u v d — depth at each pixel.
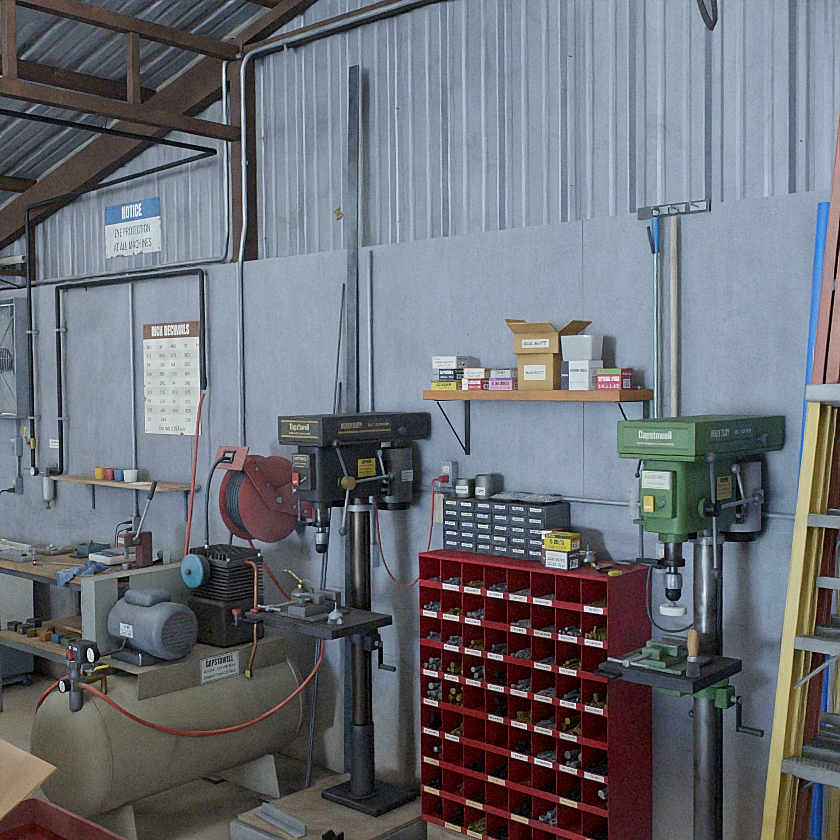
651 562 3.273
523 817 3.965
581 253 4.069
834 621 2.887
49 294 6.613
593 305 4.043
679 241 3.800
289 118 5.267
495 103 4.435
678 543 3.244
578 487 4.116
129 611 4.435
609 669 3.230
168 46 5.573
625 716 3.796
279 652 4.802
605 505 4.039
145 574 4.684
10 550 6.042
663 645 3.222
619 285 3.966
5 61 4.485
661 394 3.868
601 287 4.017
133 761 4.146
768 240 3.585
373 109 4.892
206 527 4.774
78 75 5.608
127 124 6.025
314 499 4.203
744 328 3.652
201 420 5.653
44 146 6.426
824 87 3.544
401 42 4.763
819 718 2.884
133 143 5.993
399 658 4.769
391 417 4.398
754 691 3.674
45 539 6.749
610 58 4.073
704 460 3.259
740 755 3.716
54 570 5.563
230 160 5.575
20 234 6.961
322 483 4.200
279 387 5.235
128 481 5.871
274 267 5.228
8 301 6.897
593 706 3.747
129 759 4.132
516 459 4.305
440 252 4.529
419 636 4.686
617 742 3.759
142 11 5.199
